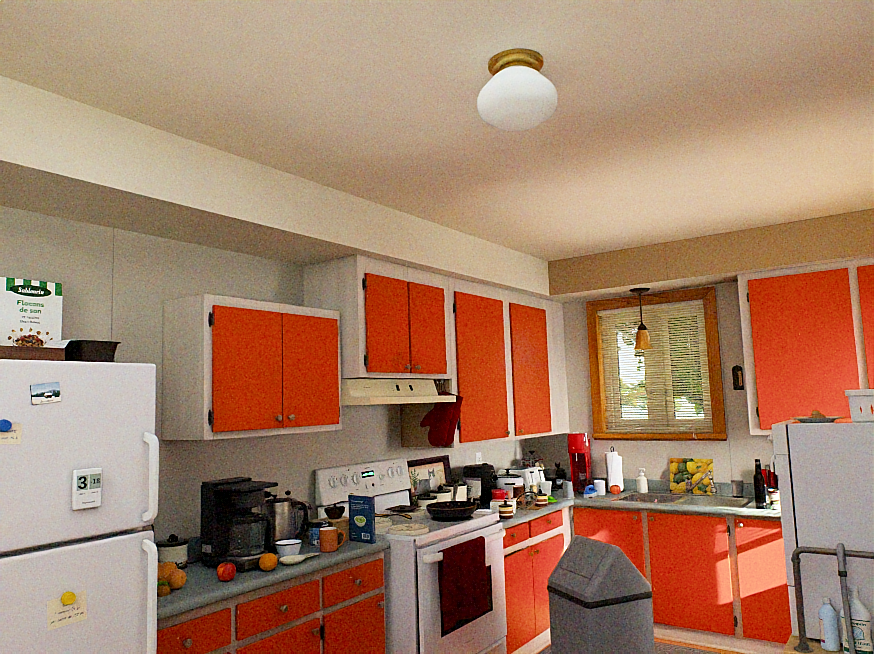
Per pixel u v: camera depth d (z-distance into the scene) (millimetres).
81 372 1840
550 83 1955
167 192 2442
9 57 1917
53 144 2123
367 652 2965
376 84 2154
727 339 4649
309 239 3070
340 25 1812
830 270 4026
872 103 2426
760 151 2874
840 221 3941
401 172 2983
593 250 4710
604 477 5086
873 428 2379
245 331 2883
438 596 3176
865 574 2363
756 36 1940
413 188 3212
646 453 4920
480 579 3367
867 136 2743
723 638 4033
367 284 3411
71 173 2162
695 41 1957
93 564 1820
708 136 2686
